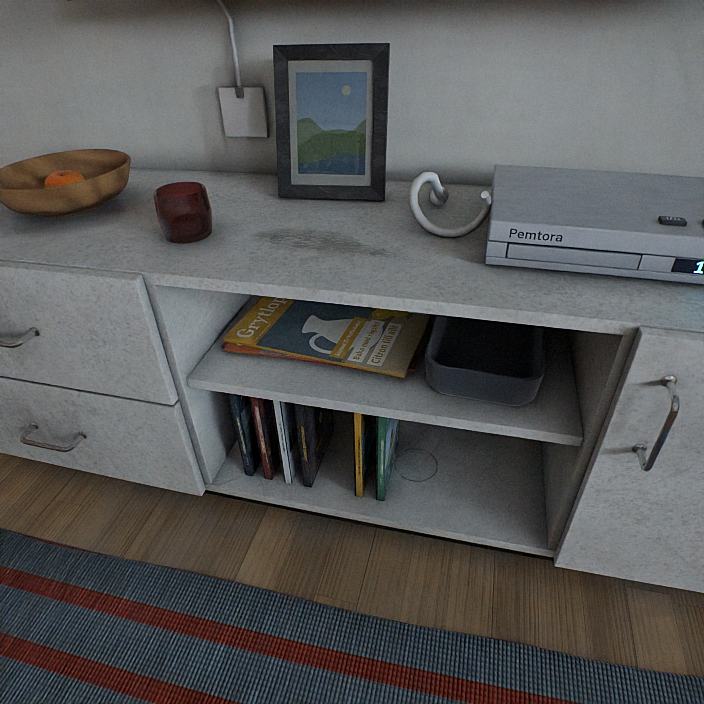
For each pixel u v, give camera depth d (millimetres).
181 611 732
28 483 936
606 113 735
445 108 786
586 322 504
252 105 843
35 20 855
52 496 911
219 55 820
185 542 830
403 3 718
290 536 836
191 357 722
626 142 750
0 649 688
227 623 717
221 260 624
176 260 628
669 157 747
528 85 739
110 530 851
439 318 730
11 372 760
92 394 741
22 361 737
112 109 919
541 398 660
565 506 663
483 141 800
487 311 524
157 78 866
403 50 753
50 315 665
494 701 628
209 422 800
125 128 934
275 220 724
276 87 730
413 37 740
